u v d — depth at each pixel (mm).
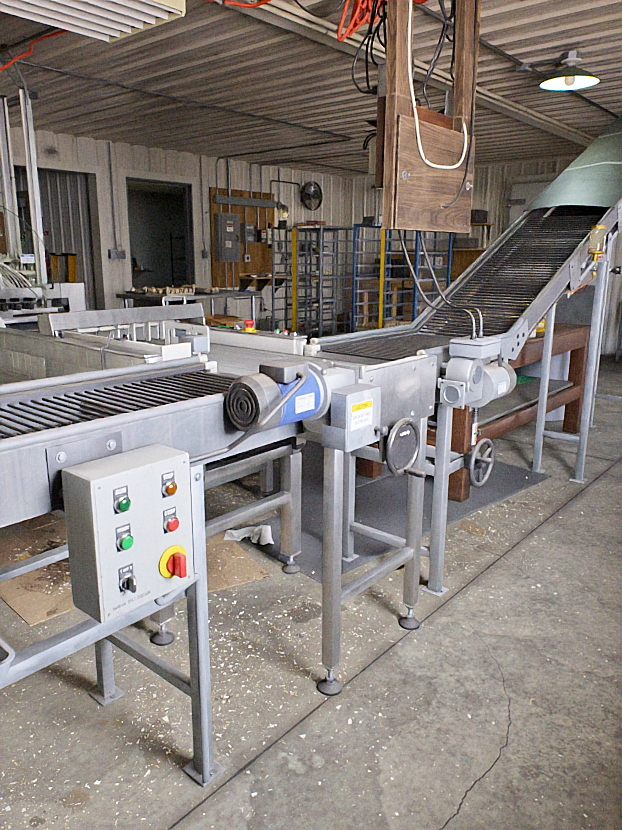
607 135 4208
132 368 1725
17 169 8231
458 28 2286
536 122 5673
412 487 2052
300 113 5619
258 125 6177
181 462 1187
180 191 12612
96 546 1077
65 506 1117
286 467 2426
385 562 2002
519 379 4515
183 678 1545
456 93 2332
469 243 8735
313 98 5101
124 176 7239
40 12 2481
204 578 1437
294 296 6913
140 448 1220
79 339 2144
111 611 1118
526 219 3482
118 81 4620
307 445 4197
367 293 9704
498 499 3287
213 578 2467
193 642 1462
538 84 4557
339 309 10634
